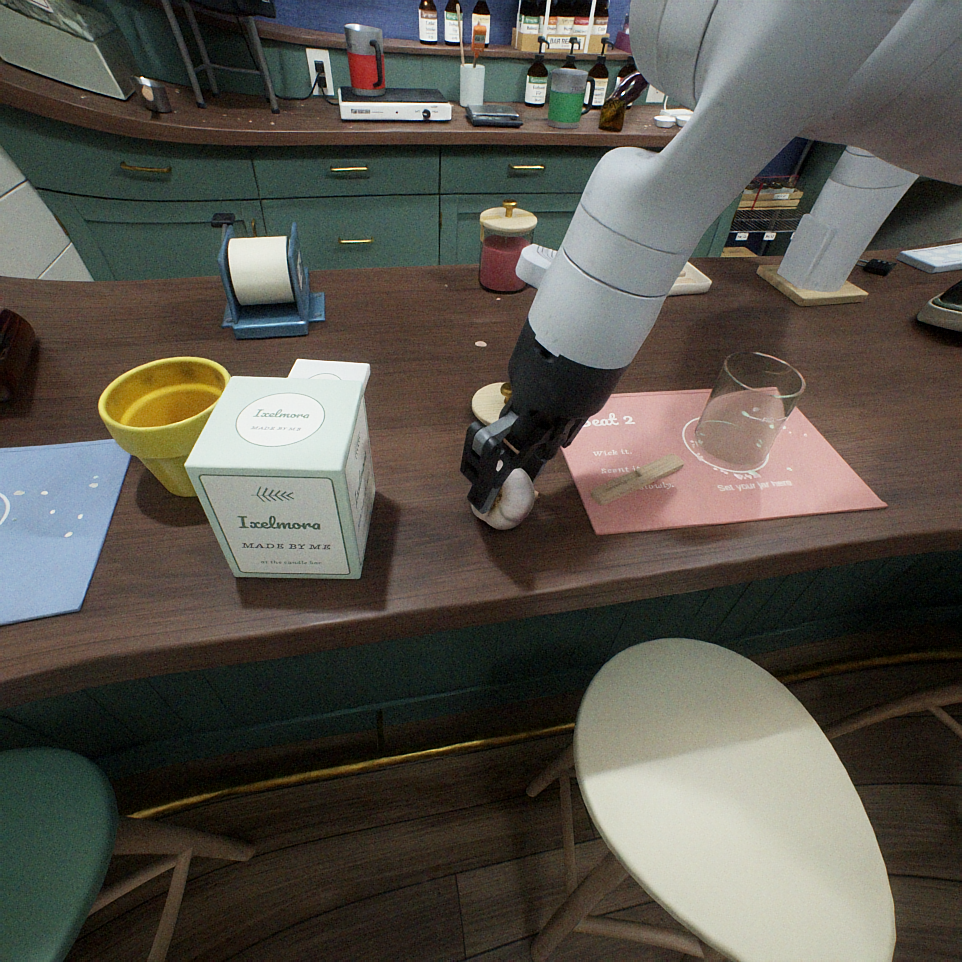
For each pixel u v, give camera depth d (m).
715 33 0.218
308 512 0.372
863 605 1.359
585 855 1.068
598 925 0.838
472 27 1.858
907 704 1.081
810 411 0.631
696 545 0.476
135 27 1.703
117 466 0.502
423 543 0.461
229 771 1.139
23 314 0.687
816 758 0.619
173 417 0.495
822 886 0.545
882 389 0.674
